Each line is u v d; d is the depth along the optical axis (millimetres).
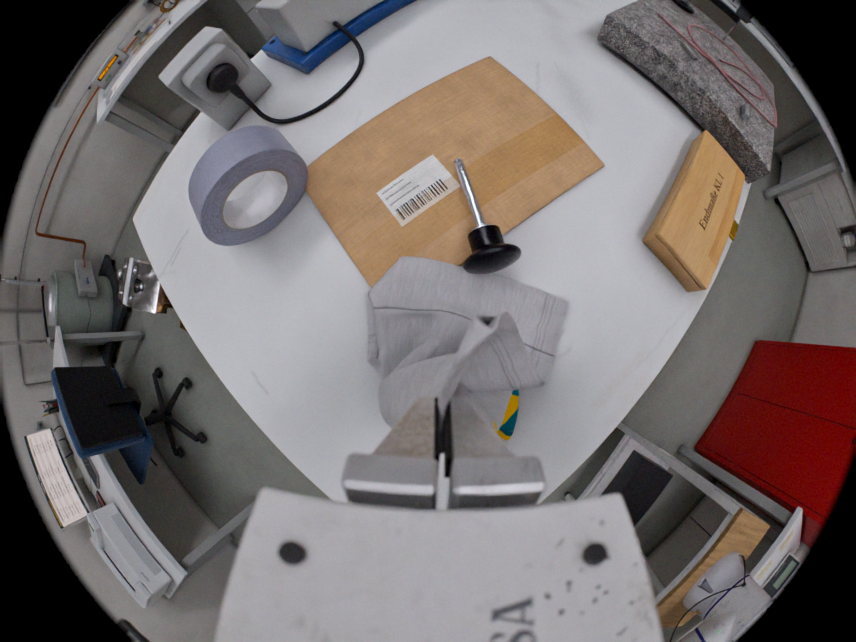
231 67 223
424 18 326
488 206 316
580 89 307
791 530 228
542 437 316
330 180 332
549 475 315
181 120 1330
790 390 650
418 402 113
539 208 311
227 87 243
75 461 648
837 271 600
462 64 321
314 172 334
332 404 337
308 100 341
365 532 58
